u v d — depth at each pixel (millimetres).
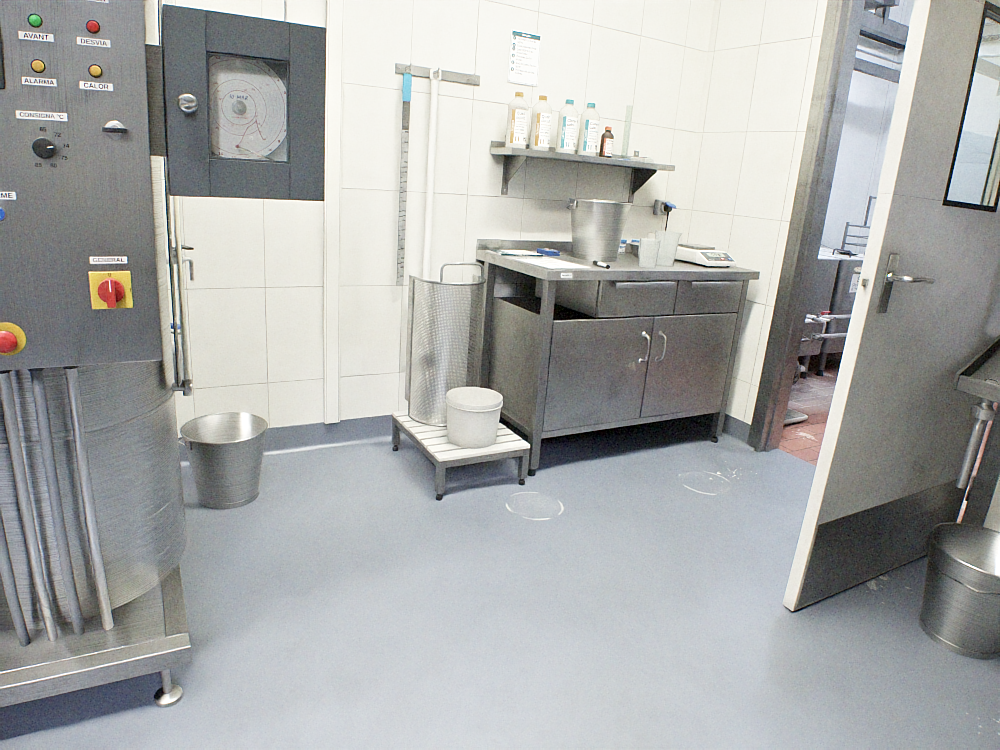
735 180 3185
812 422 3695
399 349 2922
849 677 1689
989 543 1925
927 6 1462
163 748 1326
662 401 2999
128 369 1434
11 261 1067
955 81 1588
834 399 1777
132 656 1375
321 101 1254
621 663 1698
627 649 1752
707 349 3044
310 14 2349
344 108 2507
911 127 1550
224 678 1535
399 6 2490
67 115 1046
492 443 2584
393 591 1925
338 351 2757
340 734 1409
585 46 2924
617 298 2692
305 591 1889
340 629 1744
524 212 3025
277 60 1198
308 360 2734
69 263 1111
